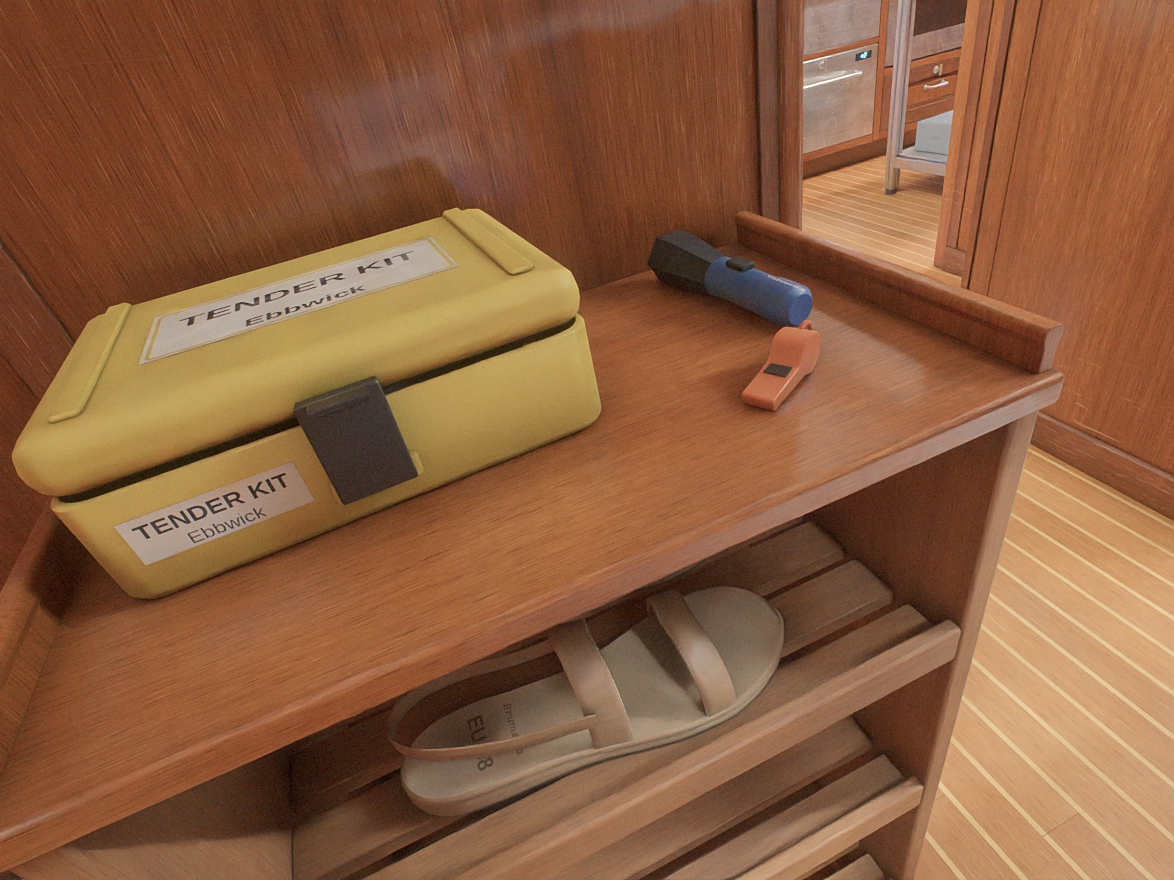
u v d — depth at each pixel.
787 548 0.515
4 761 0.226
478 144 0.413
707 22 0.431
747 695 0.404
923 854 0.743
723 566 0.511
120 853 0.249
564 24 0.399
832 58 2.619
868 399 0.315
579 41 0.407
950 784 0.797
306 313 0.295
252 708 0.228
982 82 1.628
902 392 0.315
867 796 0.545
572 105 0.424
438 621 0.246
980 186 1.172
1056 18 0.964
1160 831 0.722
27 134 0.331
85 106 0.334
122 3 0.321
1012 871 0.716
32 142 0.333
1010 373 0.313
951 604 0.414
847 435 0.296
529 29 0.393
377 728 0.445
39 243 0.354
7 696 0.238
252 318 0.300
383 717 0.452
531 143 0.425
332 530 0.302
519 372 0.300
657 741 0.397
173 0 0.327
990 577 0.391
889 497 0.434
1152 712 0.826
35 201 0.345
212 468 0.262
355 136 0.386
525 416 0.312
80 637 0.272
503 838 0.373
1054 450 1.220
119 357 0.289
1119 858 0.709
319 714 0.230
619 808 0.359
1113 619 0.938
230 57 0.346
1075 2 0.934
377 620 0.252
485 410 0.302
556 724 0.366
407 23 0.369
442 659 0.240
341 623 0.254
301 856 0.384
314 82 0.365
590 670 0.371
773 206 0.514
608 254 0.484
